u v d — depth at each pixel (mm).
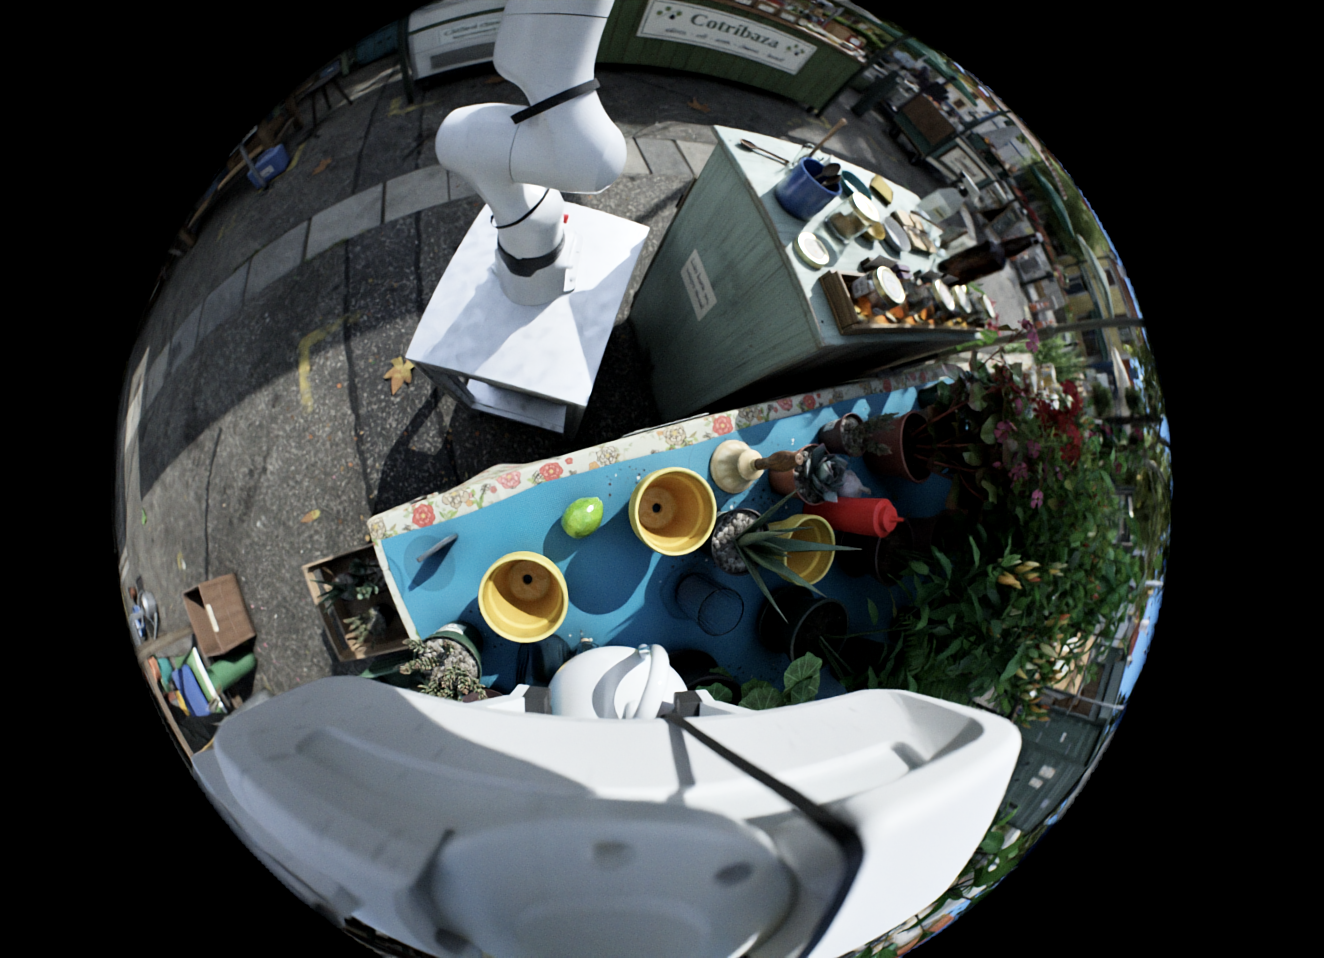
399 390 1019
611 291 637
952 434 416
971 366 323
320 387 924
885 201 501
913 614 586
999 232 2280
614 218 633
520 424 1137
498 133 227
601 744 71
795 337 495
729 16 606
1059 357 952
